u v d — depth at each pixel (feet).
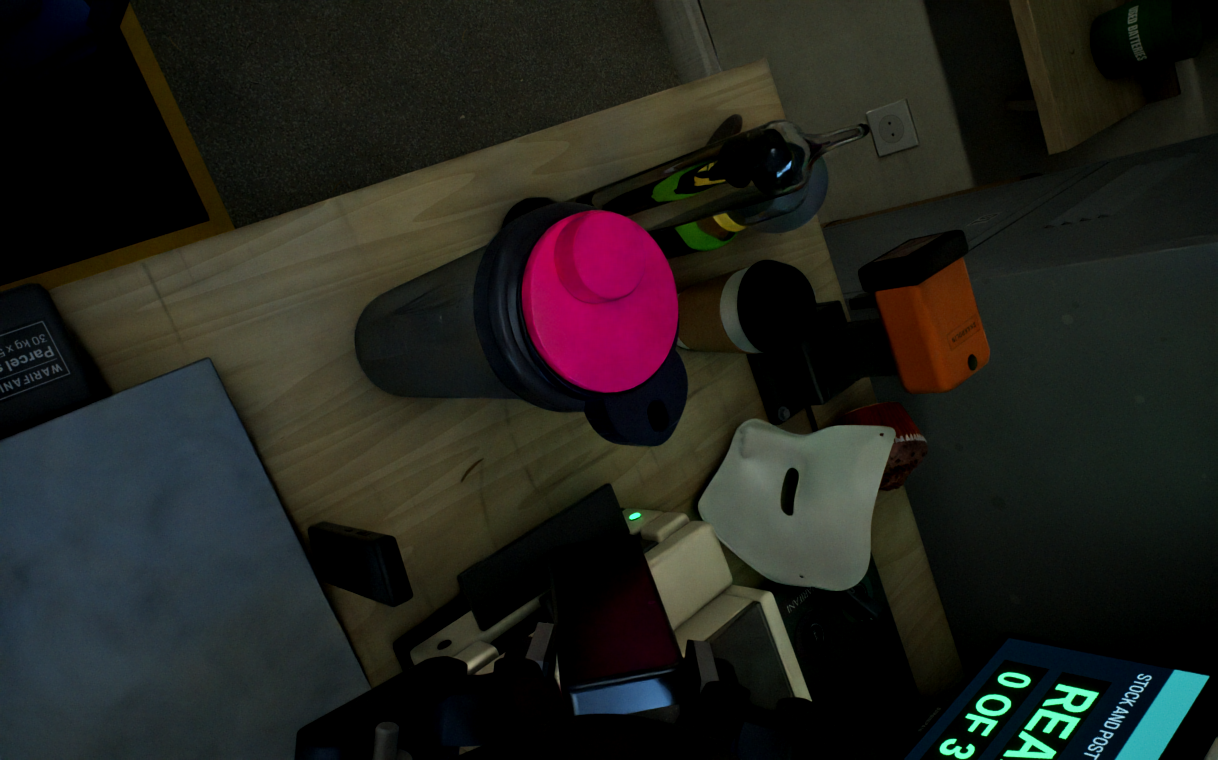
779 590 2.382
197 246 1.627
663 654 0.848
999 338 2.504
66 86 4.078
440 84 5.195
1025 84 4.624
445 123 5.204
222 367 1.643
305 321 1.735
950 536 2.933
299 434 1.719
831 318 2.390
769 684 1.842
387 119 4.995
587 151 2.145
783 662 1.778
